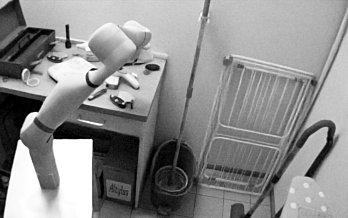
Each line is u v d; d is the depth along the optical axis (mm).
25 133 878
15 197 1038
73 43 1755
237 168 2257
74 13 1638
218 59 1697
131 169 1734
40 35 1677
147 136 1670
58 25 1704
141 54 1222
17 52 1465
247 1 1445
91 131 2257
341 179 1213
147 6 1554
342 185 1190
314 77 1596
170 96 1924
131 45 724
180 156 2171
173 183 1897
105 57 712
